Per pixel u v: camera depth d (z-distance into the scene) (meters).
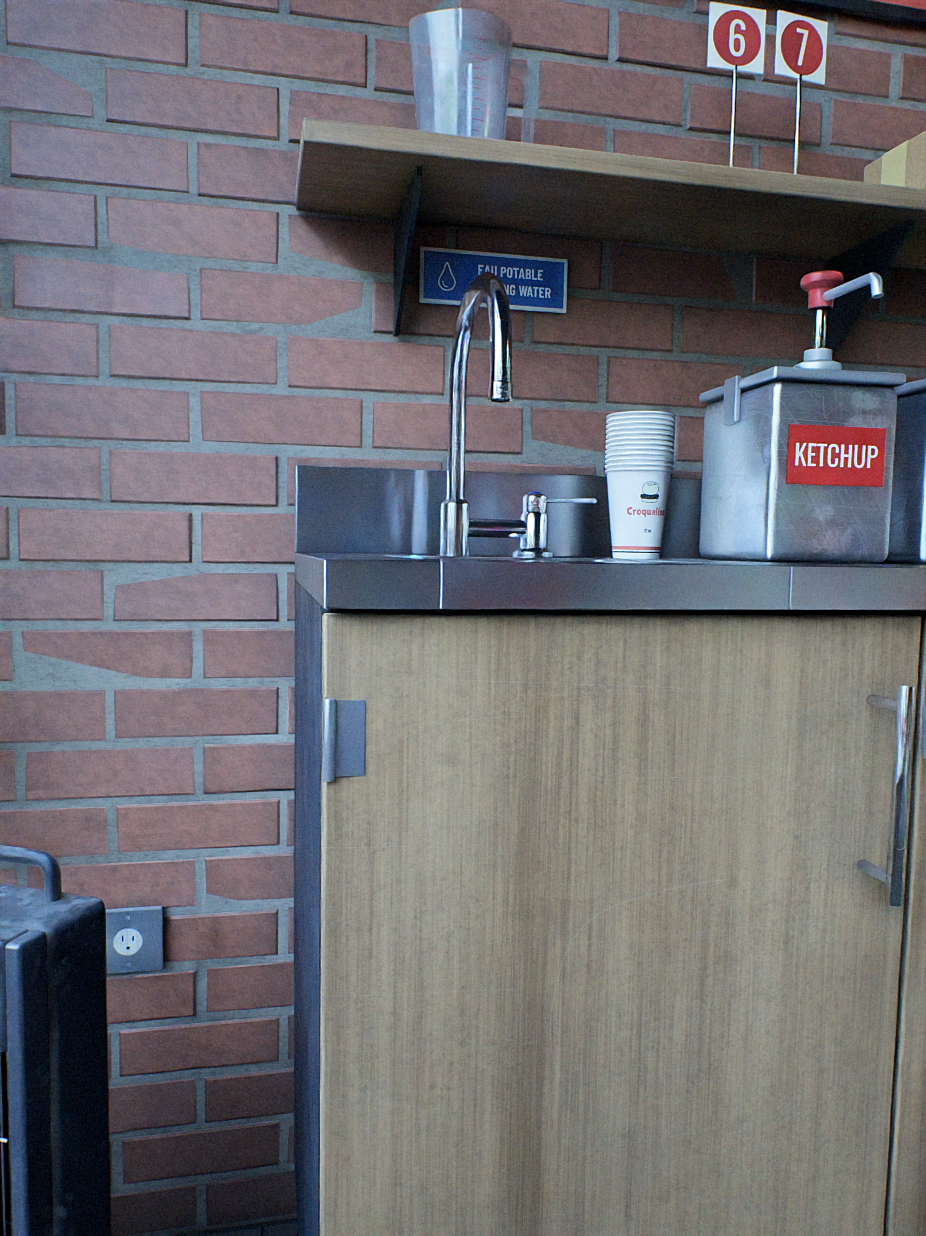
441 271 1.157
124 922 1.141
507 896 0.687
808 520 0.920
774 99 1.243
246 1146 1.213
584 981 0.707
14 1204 0.704
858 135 1.272
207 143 1.092
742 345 1.262
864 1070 0.770
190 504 1.128
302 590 0.943
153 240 1.091
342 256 1.140
